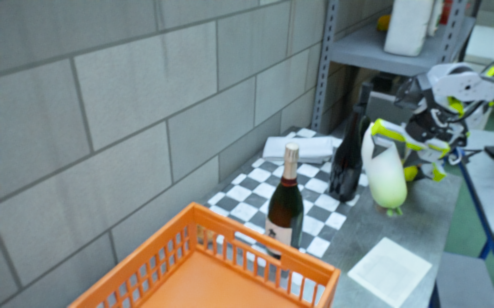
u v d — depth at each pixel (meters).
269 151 1.262
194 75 0.900
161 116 0.846
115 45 0.685
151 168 0.872
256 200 1.070
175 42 0.812
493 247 0.967
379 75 1.751
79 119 0.668
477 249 2.134
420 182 1.178
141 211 0.890
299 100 1.521
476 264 1.625
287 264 0.723
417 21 1.370
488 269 2.004
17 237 0.634
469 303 1.448
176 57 0.829
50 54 0.587
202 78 0.930
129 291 0.703
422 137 0.788
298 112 1.553
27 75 0.566
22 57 0.551
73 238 0.740
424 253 0.915
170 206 0.983
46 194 0.658
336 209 1.047
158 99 0.821
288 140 1.289
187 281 0.805
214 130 1.049
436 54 1.484
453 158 2.907
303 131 1.455
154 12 0.738
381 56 1.438
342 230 0.977
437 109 0.740
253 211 1.028
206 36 0.895
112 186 0.786
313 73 1.559
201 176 1.066
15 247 0.636
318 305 0.601
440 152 0.829
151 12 0.732
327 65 1.539
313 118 1.684
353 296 0.801
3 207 0.597
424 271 0.865
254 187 1.124
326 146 1.218
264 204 1.055
